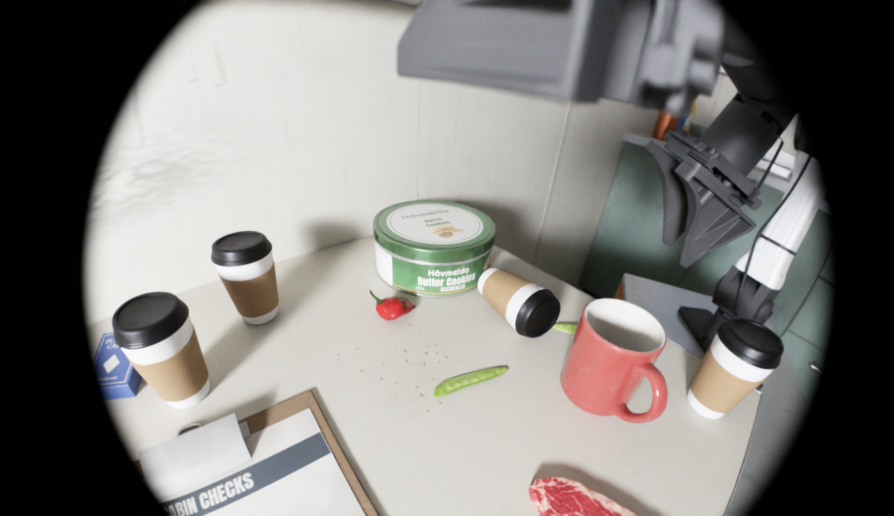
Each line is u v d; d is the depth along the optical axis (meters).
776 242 0.404
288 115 0.425
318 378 0.333
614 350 0.274
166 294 0.259
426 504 0.242
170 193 0.367
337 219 0.552
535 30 0.079
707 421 0.320
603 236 1.395
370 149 0.535
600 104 0.971
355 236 0.592
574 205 1.155
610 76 0.134
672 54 0.066
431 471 0.265
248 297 0.355
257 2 0.333
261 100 0.393
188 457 0.227
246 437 0.263
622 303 0.331
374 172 0.560
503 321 0.436
